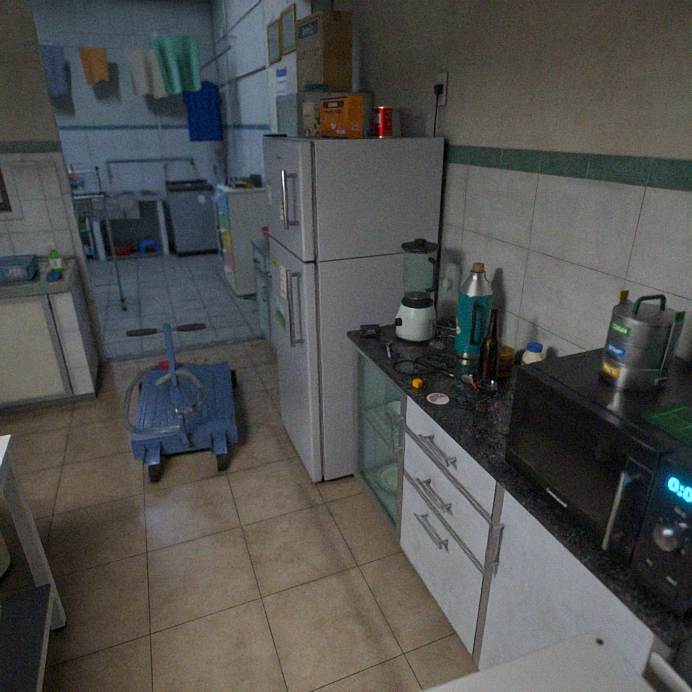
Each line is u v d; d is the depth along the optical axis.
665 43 1.204
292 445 2.825
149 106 6.616
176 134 6.845
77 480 2.562
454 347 1.929
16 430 2.988
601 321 1.502
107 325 4.541
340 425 2.394
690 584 0.855
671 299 1.287
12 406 3.112
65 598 1.924
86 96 6.327
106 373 3.663
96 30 6.121
